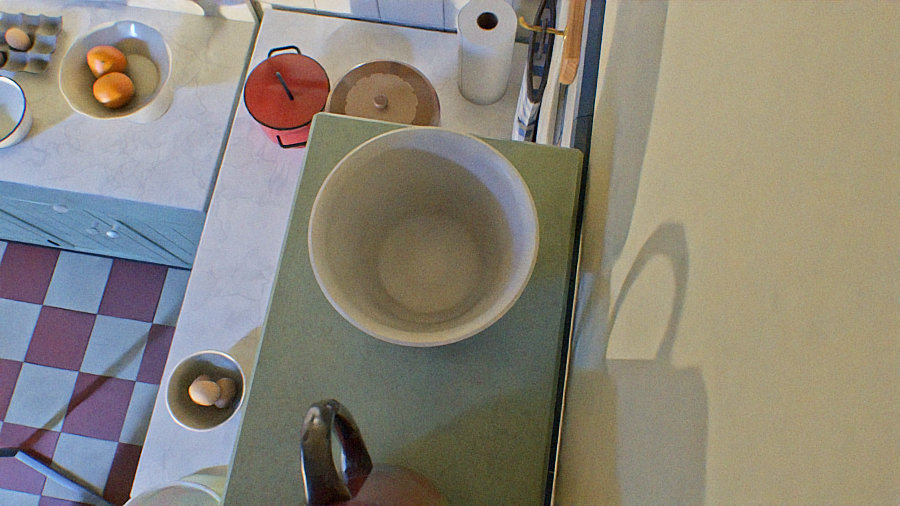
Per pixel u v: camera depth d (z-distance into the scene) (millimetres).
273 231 1324
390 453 460
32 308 2191
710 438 194
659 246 284
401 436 463
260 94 1290
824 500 130
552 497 470
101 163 1408
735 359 185
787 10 185
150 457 1201
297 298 491
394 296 482
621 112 428
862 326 126
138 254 2069
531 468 457
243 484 454
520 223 424
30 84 1462
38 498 2023
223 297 1286
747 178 196
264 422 466
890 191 124
